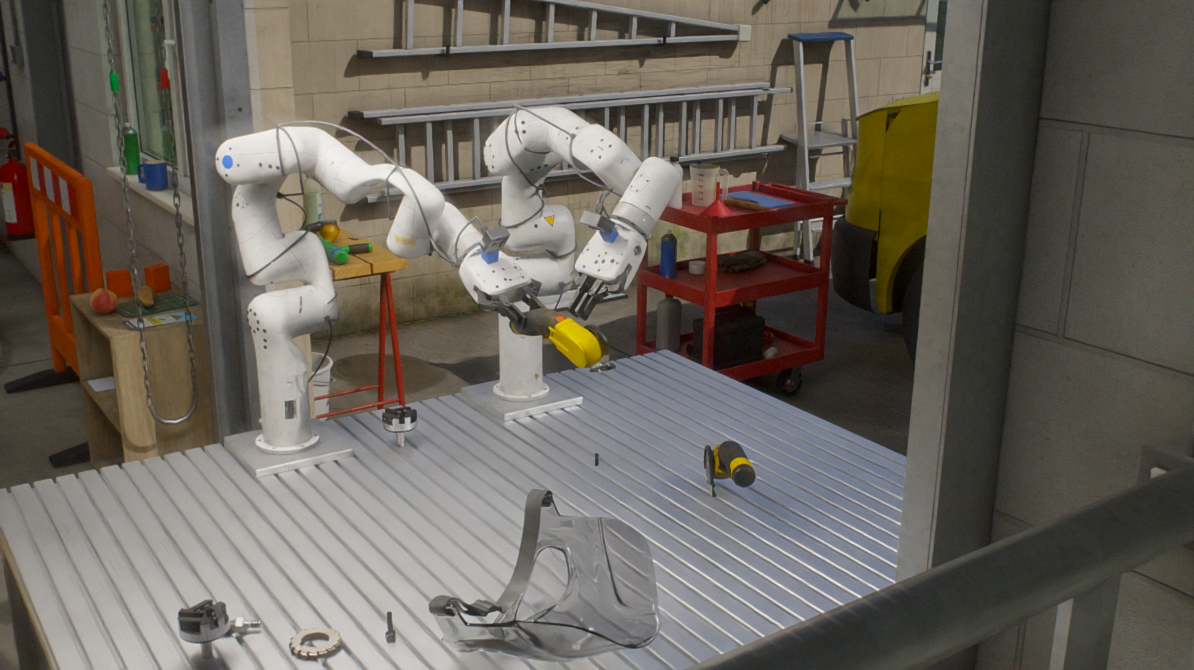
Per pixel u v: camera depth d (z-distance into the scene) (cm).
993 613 32.0
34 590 190.0
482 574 196.1
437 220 217.4
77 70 494.1
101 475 234.5
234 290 363.5
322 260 237.4
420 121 552.5
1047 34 123.8
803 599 189.2
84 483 228.4
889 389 504.0
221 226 358.0
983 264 126.8
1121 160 119.3
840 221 520.8
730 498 223.9
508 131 234.1
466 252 218.7
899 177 483.5
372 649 174.9
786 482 230.7
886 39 726.4
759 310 613.1
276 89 350.5
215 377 368.9
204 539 206.9
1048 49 124.0
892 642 30.0
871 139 492.7
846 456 242.7
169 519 214.1
